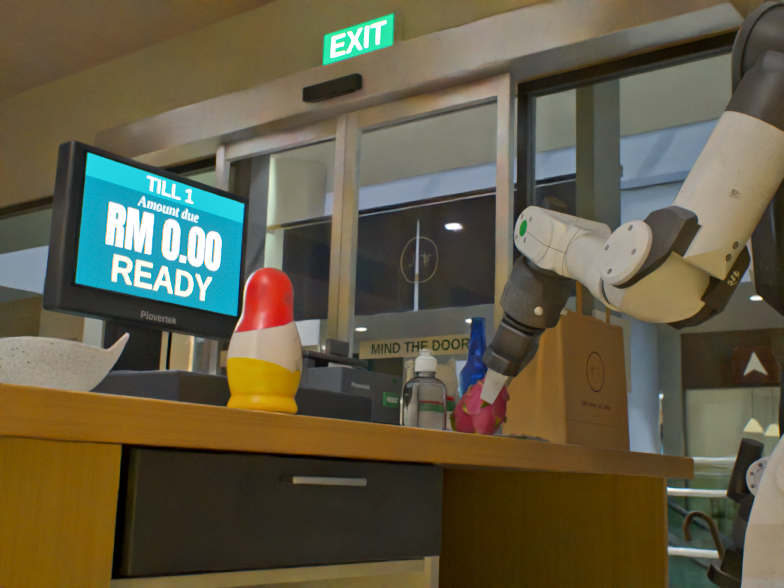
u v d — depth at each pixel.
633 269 1.081
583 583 1.943
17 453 0.803
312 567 1.110
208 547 0.954
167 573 0.974
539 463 1.413
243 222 1.495
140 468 0.899
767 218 1.184
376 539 1.156
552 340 1.726
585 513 1.966
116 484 0.877
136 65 4.650
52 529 0.823
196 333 1.414
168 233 1.377
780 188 1.168
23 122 5.179
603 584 1.918
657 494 1.883
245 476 1.000
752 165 1.049
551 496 2.017
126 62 4.703
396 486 1.195
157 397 1.071
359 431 1.101
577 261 1.246
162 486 0.917
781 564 1.152
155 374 1.080
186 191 1.410
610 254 1.124
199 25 4.371
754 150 1.049
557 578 1.978
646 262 1.075
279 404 1.033
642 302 1.119
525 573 2.023
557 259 1.284
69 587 0.831
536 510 2.032
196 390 1.077
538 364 1.750
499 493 2.091
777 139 1.047
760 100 1.053
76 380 0.943
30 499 0.809
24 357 0.916
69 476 0.840
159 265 1.360
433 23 3.577
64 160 1.277
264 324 1.046
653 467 1.726
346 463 1.126
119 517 0.923
